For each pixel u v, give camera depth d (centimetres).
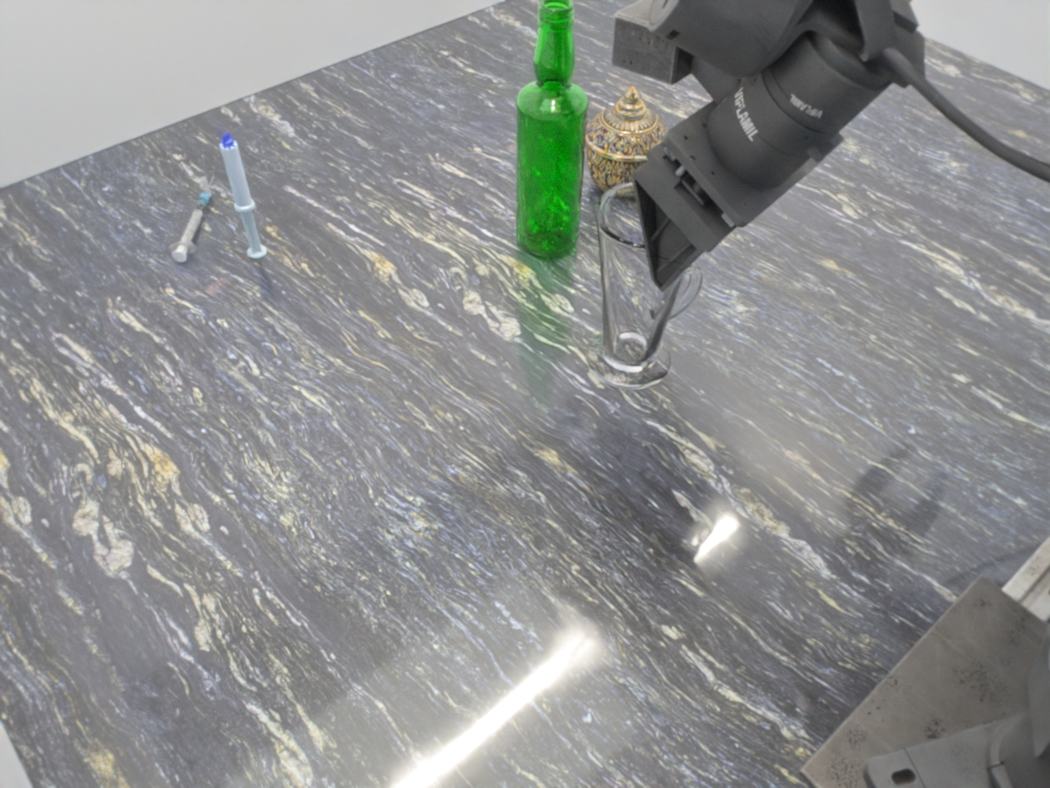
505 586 59.5
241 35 95.4
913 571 60.7
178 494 64.0
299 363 72.8
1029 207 88.7
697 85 103.4
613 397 70.9
